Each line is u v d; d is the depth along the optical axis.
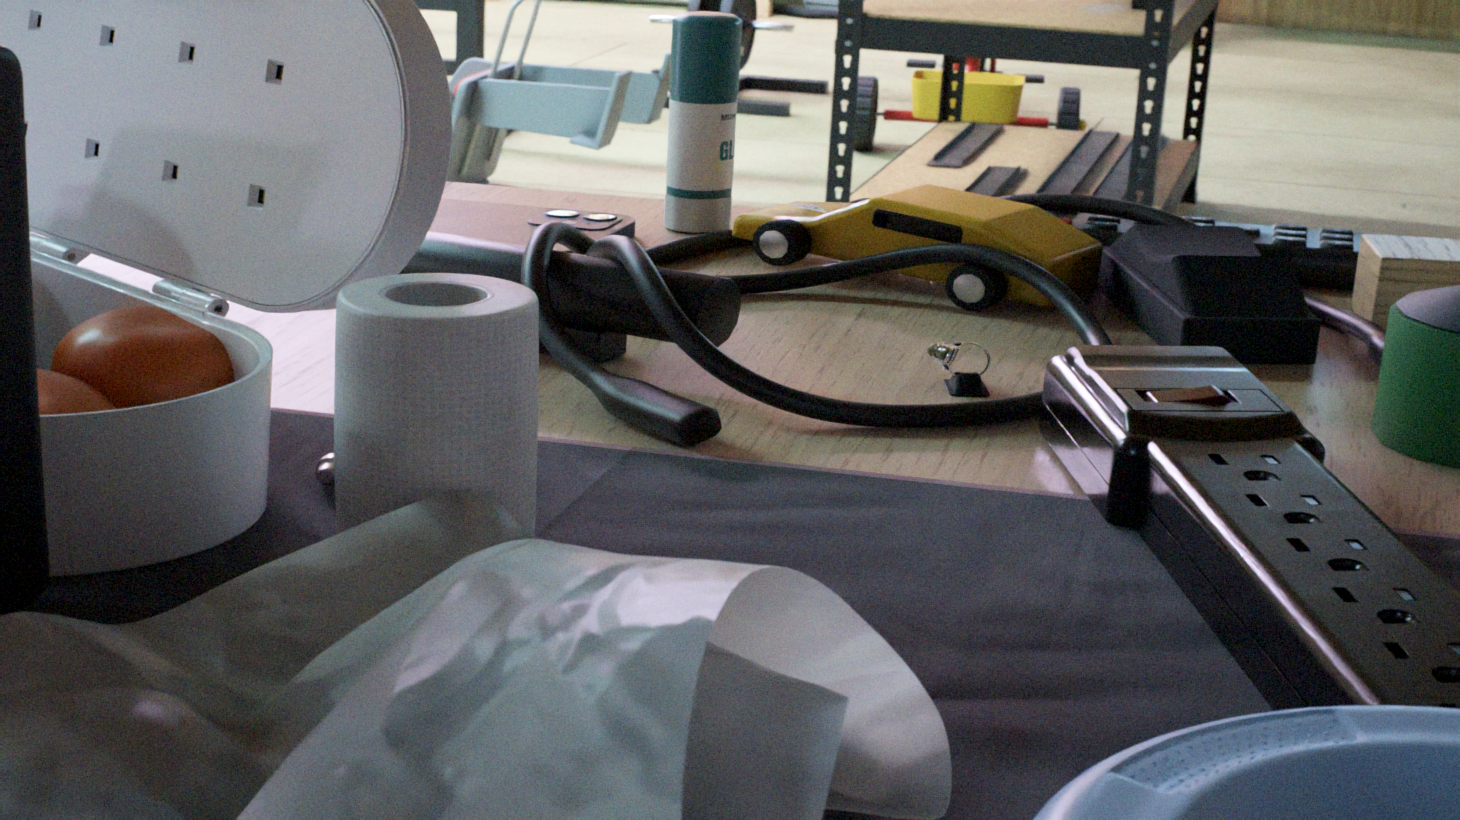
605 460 0.641
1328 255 0.861
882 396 0.712
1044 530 0.598
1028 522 0.604
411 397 0.529
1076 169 3.900
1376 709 0.379
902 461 0.652
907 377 0.733
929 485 0.630
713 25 0.886
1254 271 0.771
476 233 0.875
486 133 4.061
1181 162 4.024
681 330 0.691
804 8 6.526
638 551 0.574
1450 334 0.653
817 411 0.677
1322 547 0.521
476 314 0.526
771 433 0.672
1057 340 0.782
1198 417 0.603
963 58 4.292
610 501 0.608
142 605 0.528
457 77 4.146
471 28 4.439
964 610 0.544
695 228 0.915
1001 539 0.591
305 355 0.733
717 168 0.908
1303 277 0.864
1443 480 0.651
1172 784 0.353
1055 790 0.454
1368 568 0.509
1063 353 0.766
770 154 4.556
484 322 0.525
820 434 0.673
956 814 0.442
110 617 0.520
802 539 0.586
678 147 0.906
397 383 0.528
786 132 4.793
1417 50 6.435
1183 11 3.577
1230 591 0.521
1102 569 0.572
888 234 0.836
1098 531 0.599
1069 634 0.531
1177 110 5.252
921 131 4.862
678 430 0.651
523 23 6.243
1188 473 0.570
